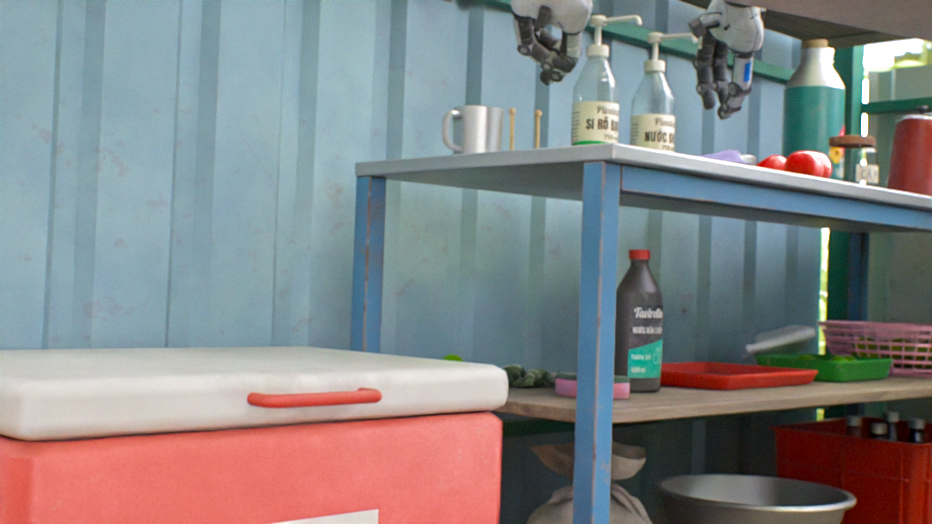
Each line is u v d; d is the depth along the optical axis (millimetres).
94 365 1250
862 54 3091
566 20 1689
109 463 1105
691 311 2740
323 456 1276
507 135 2285
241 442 1205
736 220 2826
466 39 2239
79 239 1704
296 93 1970
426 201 2142
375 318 1876
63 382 1084
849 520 2424
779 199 1830
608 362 1547
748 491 2370
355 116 2028
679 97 2667
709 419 2753
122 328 1732
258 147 1893
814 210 1902
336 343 2002
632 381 1823
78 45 1706
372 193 1871
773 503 2349
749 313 2883
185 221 1828
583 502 1538
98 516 1098
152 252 1765
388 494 1339
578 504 1544
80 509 1085
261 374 1236
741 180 1742
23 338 1630
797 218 2535
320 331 1979
